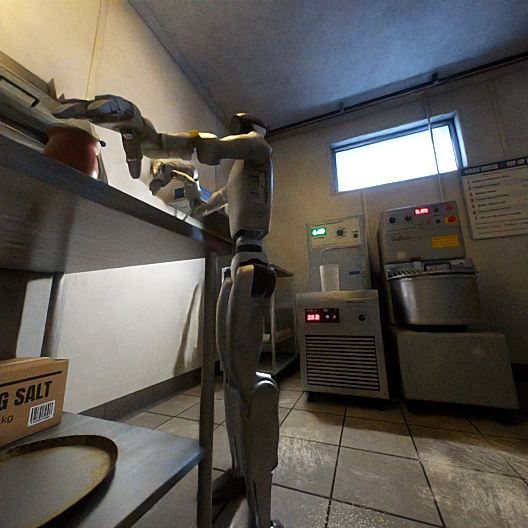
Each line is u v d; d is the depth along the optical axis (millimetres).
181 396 1625
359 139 2613
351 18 1764
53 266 900
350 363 1404
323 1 1662
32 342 974
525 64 2110
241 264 748
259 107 2526
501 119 2117
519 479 791
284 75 2185
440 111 2318
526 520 642
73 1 1254
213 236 685
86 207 401
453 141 2309
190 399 1567
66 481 507
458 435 1064
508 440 1015
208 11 1702
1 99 777
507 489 750
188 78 2134
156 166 750
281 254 2661
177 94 1975
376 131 2510
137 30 1640
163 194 1725
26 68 998
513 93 2121
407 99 2437
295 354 2264
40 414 736
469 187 2100
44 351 947
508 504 694
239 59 2035
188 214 1770
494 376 1177
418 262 1543
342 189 2656
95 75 1326
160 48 1836
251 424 581
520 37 1917
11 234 528
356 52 2001
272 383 626
